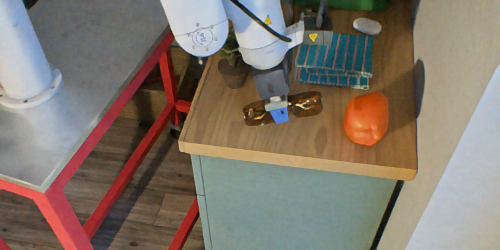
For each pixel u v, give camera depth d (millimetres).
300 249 1061
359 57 913
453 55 643
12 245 1715
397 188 901
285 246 1065
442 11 740
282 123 836
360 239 979
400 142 793
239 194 943
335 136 809
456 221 683
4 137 795
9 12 721
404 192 834
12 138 792
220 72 866
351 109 756
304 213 948
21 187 756
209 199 980
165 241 1688
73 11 1014
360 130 747
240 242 1094
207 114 860
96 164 1928
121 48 925
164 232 1712
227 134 827
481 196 630
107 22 982
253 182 902
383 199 861
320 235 999
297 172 851
